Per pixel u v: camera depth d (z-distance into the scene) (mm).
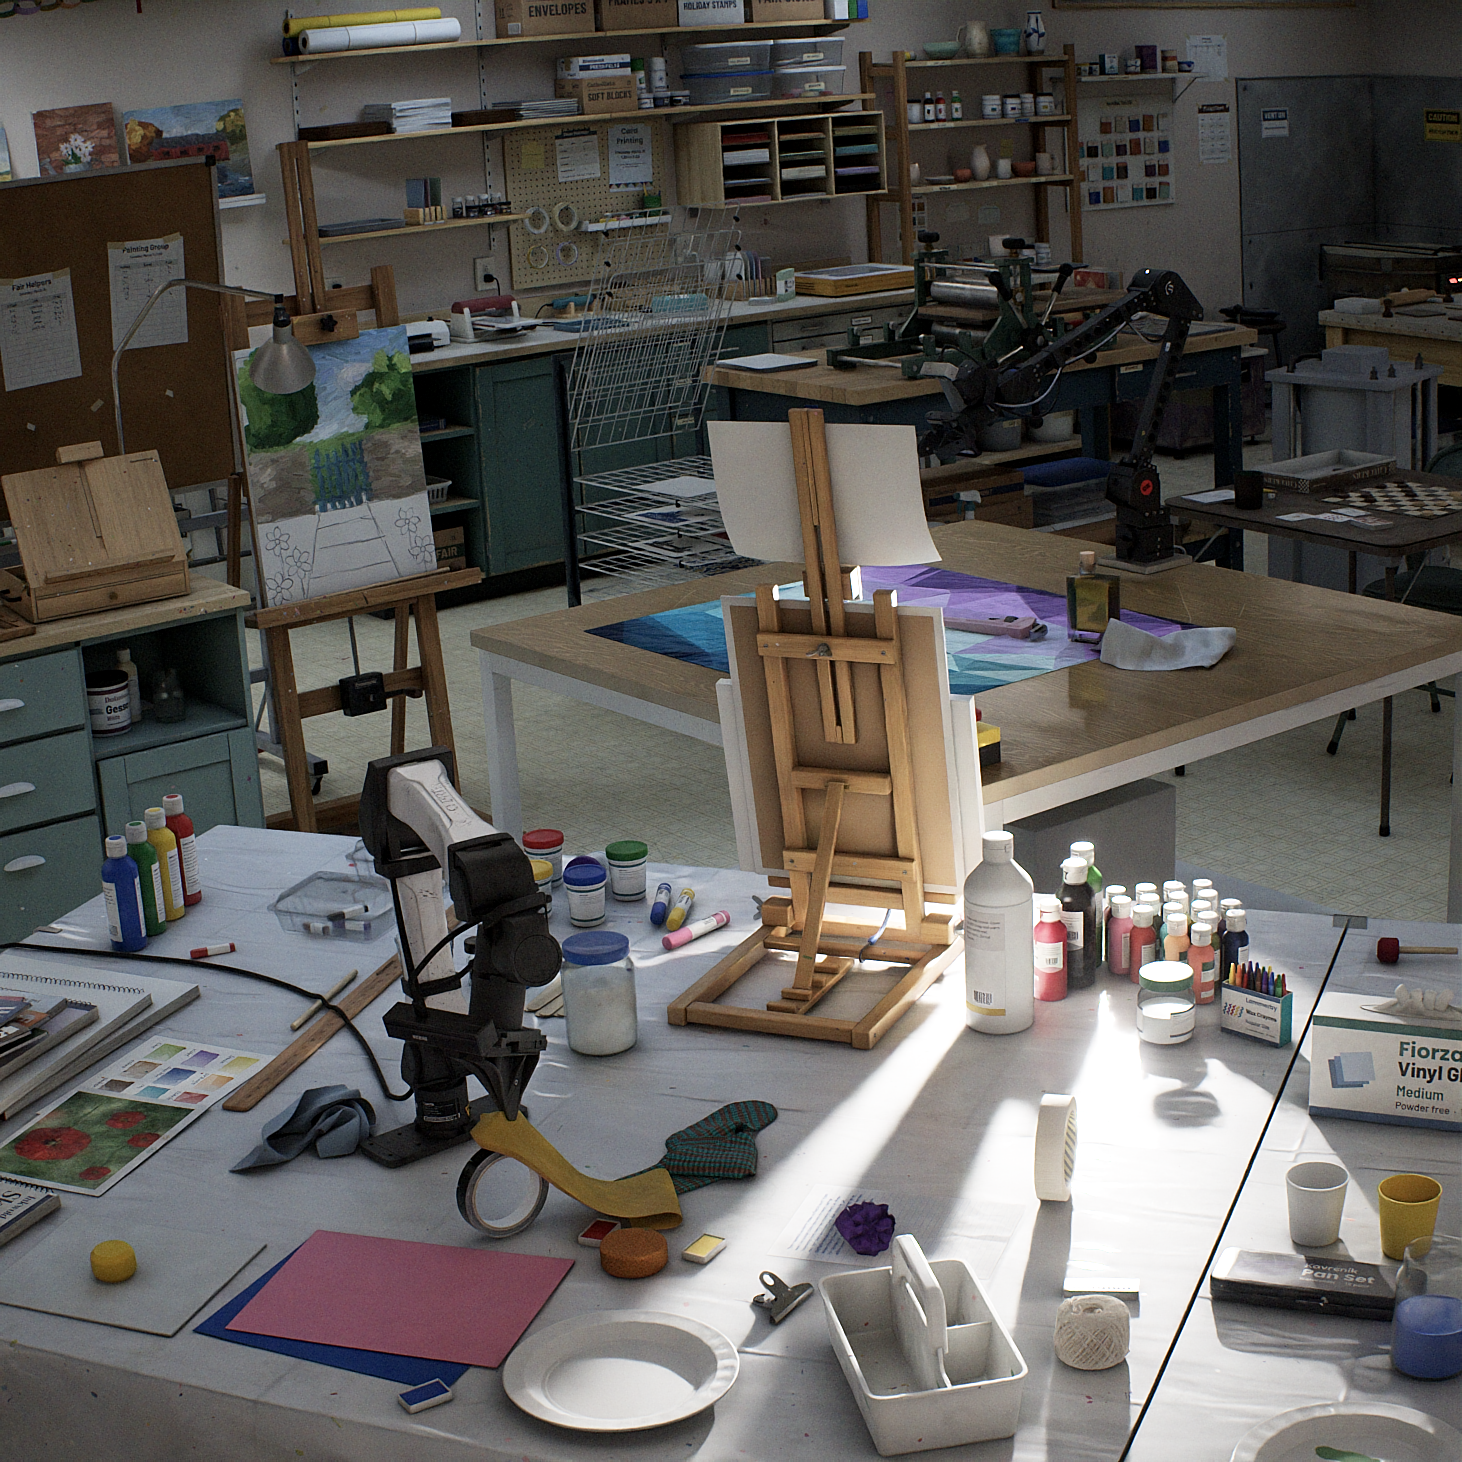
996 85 10406
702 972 3291
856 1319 2340
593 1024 3023
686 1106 2888
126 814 5280
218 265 6349
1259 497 5995
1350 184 11843
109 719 5341
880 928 3324
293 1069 3041
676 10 9115
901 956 3241
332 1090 2912
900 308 9499
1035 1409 2198
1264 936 3287
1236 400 7946
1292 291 11725
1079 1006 3102
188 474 6427
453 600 8661
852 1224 2510
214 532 8590
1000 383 4644
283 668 5762
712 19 9214
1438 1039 2652
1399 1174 2587
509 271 9200
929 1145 2750
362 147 8734
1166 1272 2427
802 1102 2880
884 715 3190
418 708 7394
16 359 6074
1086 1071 2912
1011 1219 2563
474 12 8881
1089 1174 2652
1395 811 5969
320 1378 2318
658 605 4792
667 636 4548
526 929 2469
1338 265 11109
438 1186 2715
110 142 8119
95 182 6099
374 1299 2463
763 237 9851
